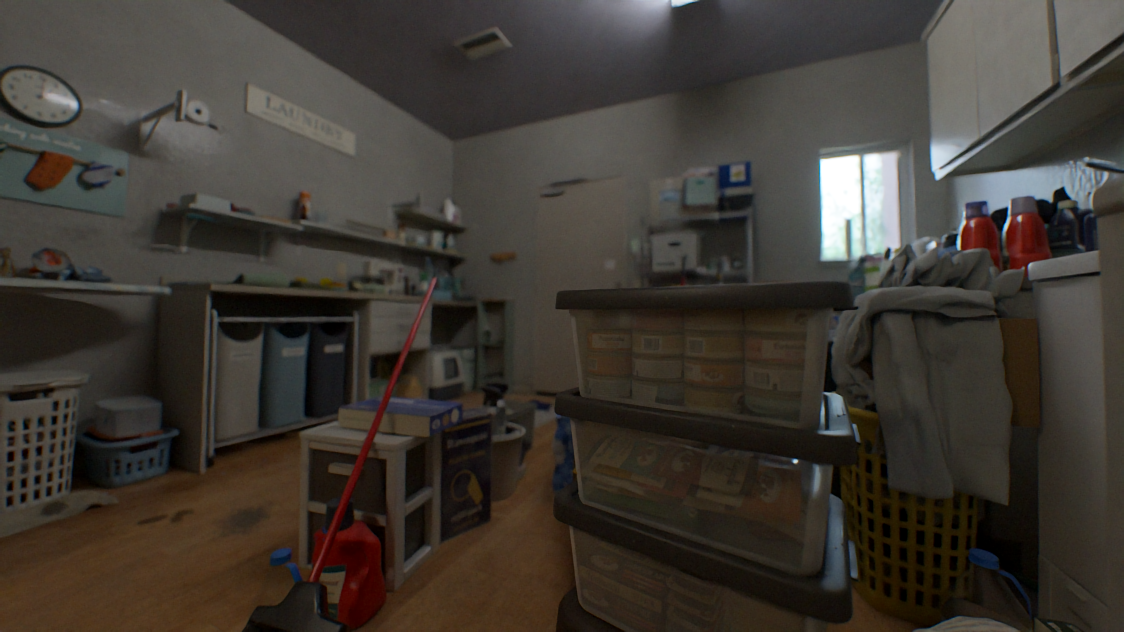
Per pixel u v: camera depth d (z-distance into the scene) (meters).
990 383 0.839
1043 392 0.860
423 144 3.859
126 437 1.705
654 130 3.357
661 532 0.538
